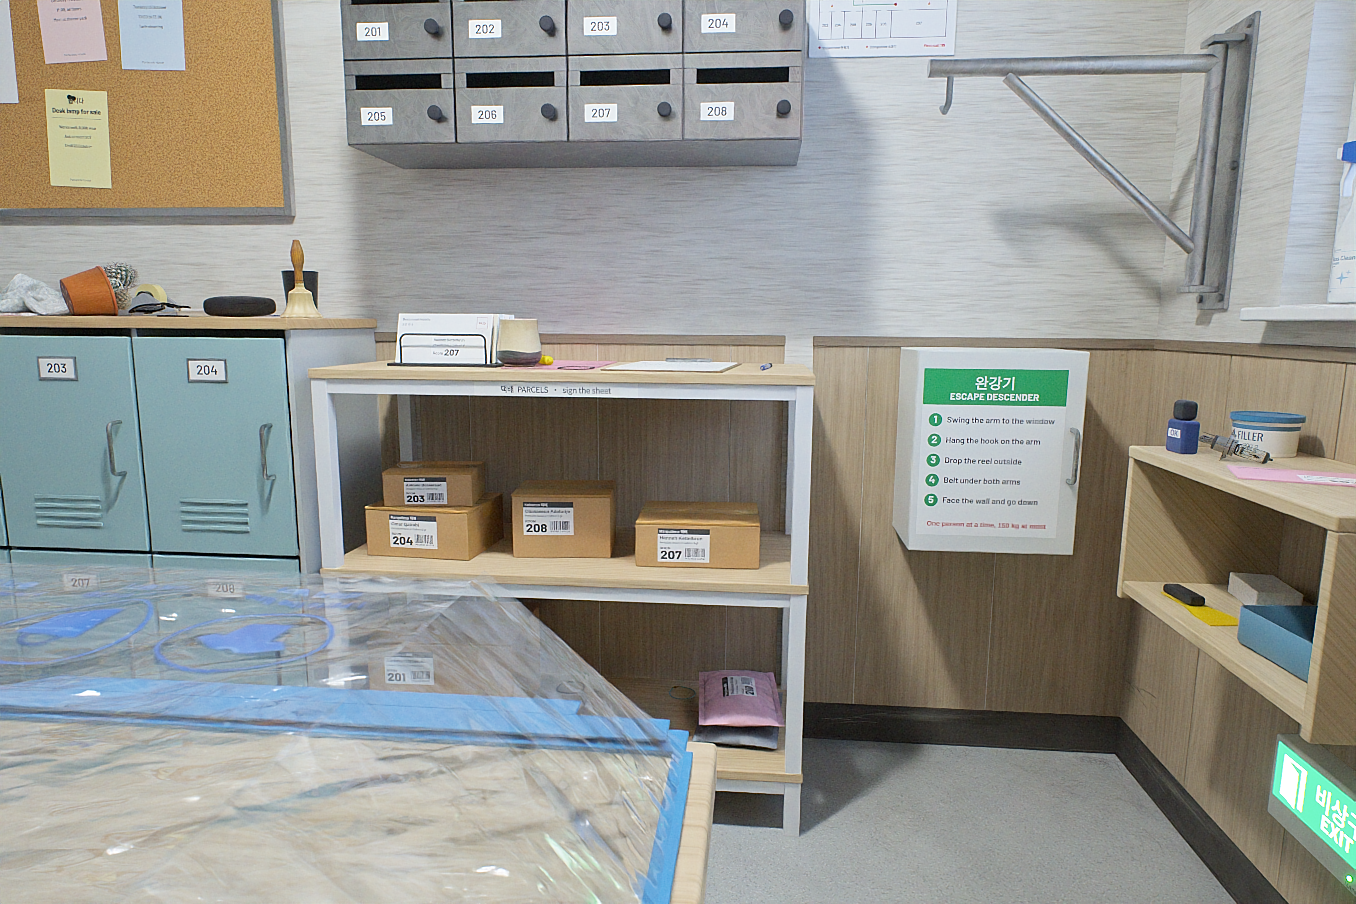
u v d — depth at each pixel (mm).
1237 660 1050
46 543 1696
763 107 1533
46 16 1883
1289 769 1242
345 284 1933
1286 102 1359
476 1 1677
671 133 1555
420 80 1716
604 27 1536
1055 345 1804
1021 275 1794
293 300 1740
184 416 1625
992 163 1764
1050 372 1616
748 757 1652
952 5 1719
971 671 1939
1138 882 1490
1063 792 1775
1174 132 1723
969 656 1934
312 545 1690
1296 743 1242
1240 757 1443
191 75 1876
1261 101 1428
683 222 1841
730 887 1469
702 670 1999
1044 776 1837
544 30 1525
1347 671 888
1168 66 1494
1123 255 1769
